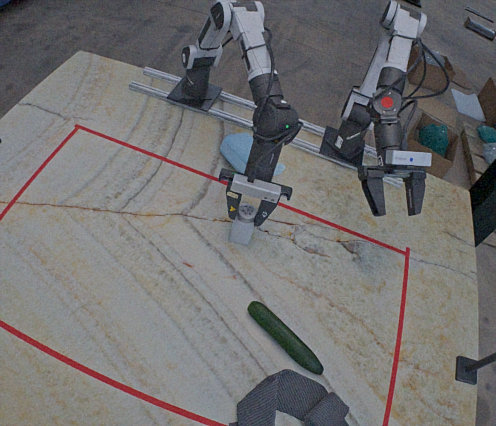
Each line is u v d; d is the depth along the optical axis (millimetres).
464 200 1115
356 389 704
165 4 2972
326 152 1066
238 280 804
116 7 2816
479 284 1836
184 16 2886
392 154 660
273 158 728
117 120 1019
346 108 975
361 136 1039
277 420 643
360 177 719
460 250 984
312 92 2546
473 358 786
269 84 679
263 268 834
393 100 722
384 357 756
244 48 721
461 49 3834
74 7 2729
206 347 704
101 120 1007
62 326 664
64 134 951
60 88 1058
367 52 3128
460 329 830
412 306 846
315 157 1083
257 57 713
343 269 873
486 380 1500
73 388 601
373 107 733
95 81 1104
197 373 670
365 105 984
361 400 691
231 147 948
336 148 1079
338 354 744
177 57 2497
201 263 811
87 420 573
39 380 592
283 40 2929
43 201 818
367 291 849
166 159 967
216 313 750
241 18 714
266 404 635
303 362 693
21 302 670
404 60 750
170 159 970
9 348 611
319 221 944
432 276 910
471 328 837
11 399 557
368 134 2391
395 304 841
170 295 753
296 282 829
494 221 1444
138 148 971
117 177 902
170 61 2453
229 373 682
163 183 919
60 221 798
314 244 900
